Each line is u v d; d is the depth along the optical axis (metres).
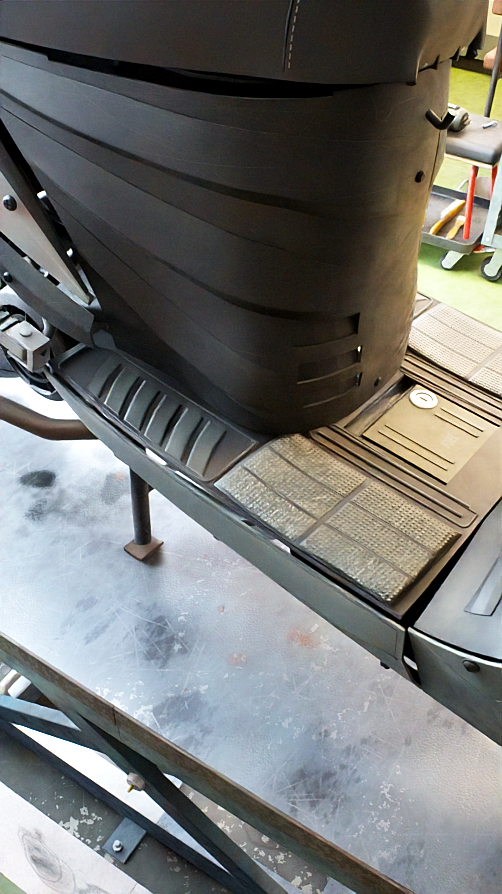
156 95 0.595
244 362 0.712
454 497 0.722
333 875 0.818
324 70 0.549
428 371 0.850
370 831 0.813
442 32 0.551
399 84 0.579
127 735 0.905
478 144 2.277
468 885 0.775
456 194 2.692
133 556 1.063
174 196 0.645
